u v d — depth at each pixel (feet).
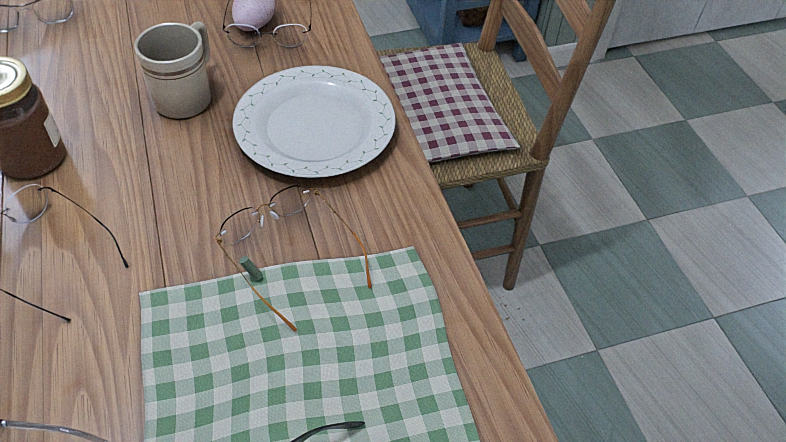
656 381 5.151
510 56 7.431
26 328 2.449
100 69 3.307
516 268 5.357
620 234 5.994
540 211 6.117
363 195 2.889
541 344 5.303
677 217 6.137
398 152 3.049
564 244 5.904
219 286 2.574
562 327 5.402
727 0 7.497
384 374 2.385
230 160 2.980
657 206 6.207
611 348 5.306
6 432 2.219
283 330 2.478
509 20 4.713
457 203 6.136
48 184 2.858
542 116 6.871
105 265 2.625
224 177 2.919
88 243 2.684
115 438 2.221
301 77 3.240
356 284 2.607
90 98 3.182
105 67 3.318
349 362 2.411
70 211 2.776
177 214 2.788
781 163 6.601
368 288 2.600
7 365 2.360
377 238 2.754
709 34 7.820
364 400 2.327
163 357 2.388
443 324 2.514
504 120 4.647
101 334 2.446
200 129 3.088
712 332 5.432
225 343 2.436
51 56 3.351
